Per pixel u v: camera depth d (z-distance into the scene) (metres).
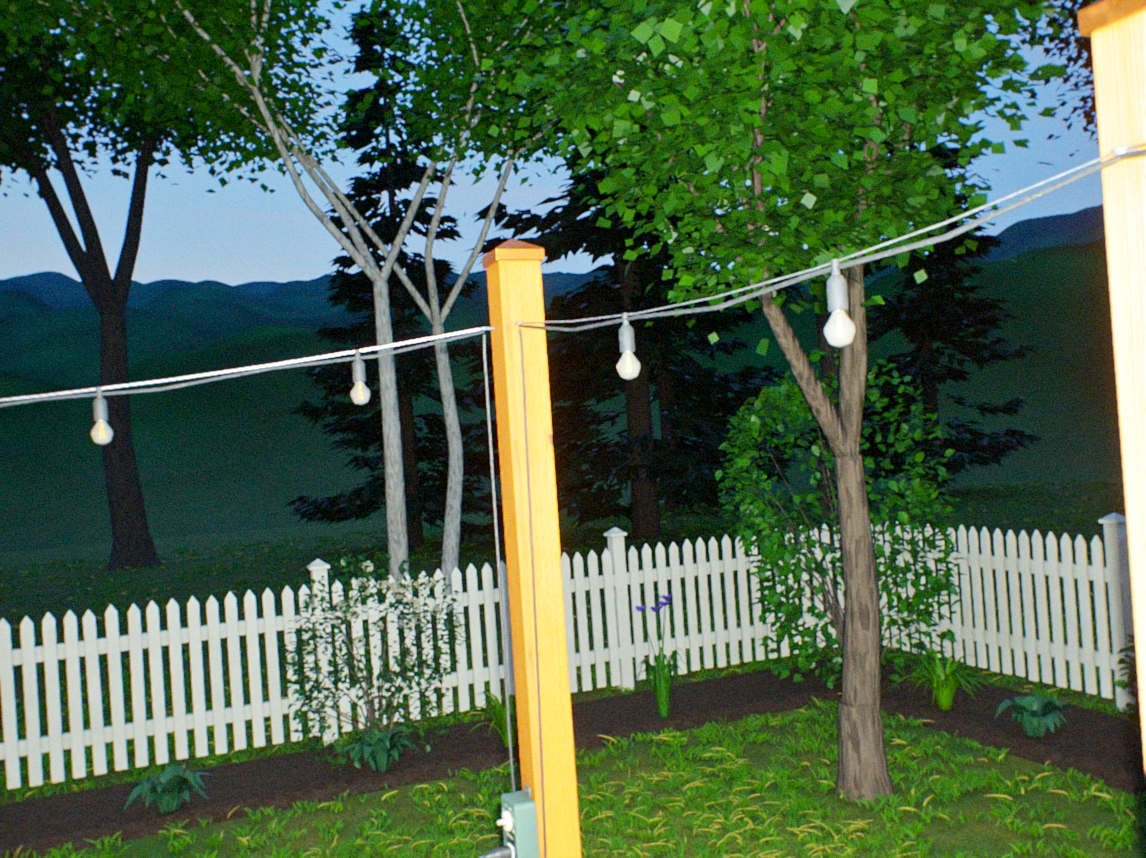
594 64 4.649
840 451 5.229
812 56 4.437
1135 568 1.046
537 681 2.101
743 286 4.653
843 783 5.202
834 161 4.233
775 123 4.265
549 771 2.134
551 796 2.134
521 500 2.131
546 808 2.130
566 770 2.148
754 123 4.186
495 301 2.168
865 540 5.208
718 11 4.103
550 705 2.140
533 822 2.119
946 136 4.342
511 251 2.133
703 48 4.675
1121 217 1.038
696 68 4.289
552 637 2.146
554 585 2.151
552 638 2.146
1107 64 1.041
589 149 4.997
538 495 2.145
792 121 4.268
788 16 4.233
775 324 5.018
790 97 4.385
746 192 4.677
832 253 4.658
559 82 4.886
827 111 3.869
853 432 5.216
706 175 4.562
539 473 2.147
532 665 2.129
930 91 5.073
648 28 4.188
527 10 4.595
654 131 4.909
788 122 4.275
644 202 5.070
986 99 5.366
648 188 5.042
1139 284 1.024
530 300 2.152
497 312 2.160
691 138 4.779
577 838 2.151
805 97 4.417
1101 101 1.050
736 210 4.662
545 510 2.149
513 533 2.151
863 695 5.177
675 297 5.091
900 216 4.996
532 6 4.588
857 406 5.198
